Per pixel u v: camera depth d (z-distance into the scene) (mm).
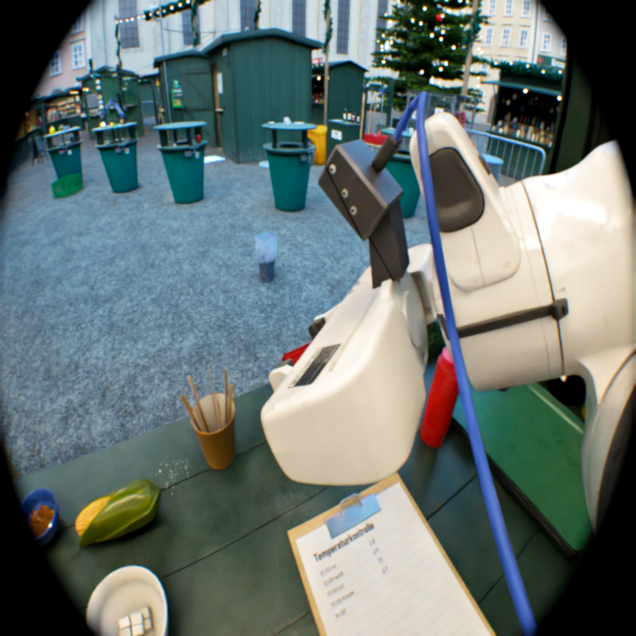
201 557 428
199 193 4976
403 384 150
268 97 7249
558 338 120
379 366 134
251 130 7371
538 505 470
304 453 147
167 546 434
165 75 9475
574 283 112
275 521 476
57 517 411
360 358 131
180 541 442
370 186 163
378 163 175
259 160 7771
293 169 4365
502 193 142
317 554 438
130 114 12048
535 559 421
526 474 516
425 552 440
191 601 383
